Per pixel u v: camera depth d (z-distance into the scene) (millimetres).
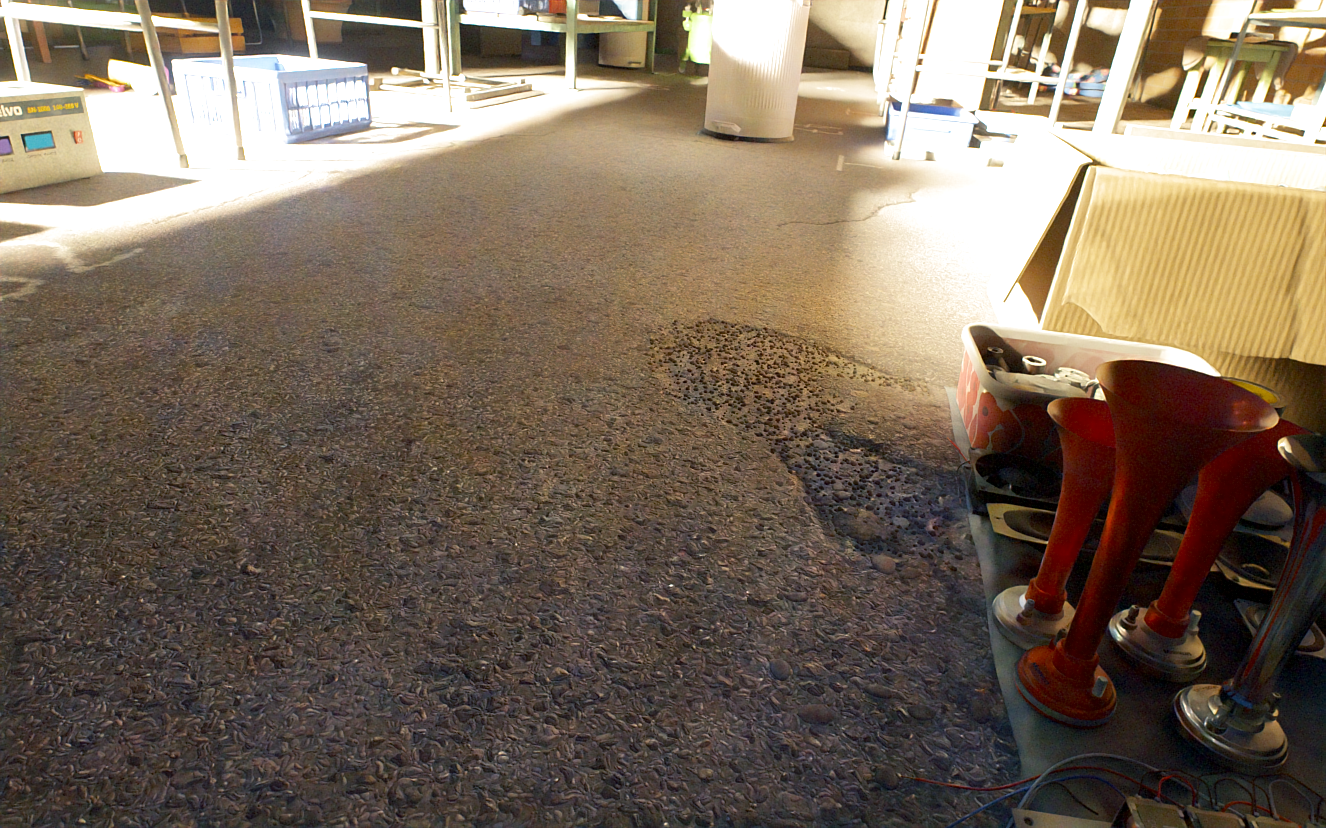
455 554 591
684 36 6098
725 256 1373
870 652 532
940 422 854
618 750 447
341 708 458
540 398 832
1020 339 882
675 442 770
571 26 3579
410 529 615
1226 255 825
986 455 737
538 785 423
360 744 438
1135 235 836
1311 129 3078
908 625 559
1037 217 923
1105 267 852
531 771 431
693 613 553
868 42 7049
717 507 674
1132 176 827
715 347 1001
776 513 673
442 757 434
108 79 2698
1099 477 487
